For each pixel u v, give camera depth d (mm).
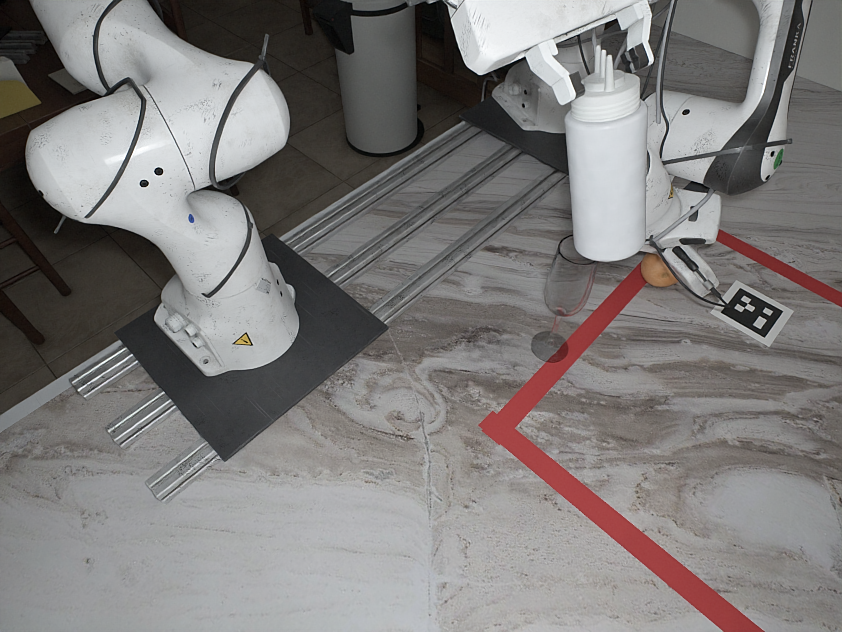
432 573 655
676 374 820
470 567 658
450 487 718
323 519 694
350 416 782
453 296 915
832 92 1282
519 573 654
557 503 704
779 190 1072
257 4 3591
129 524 692
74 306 2056
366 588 645
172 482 694
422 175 1103
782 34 570
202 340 773
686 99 660
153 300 2071
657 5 1458
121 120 506
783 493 710
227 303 697
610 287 924
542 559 663
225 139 546
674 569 655
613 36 1454
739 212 1035
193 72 539
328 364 792
